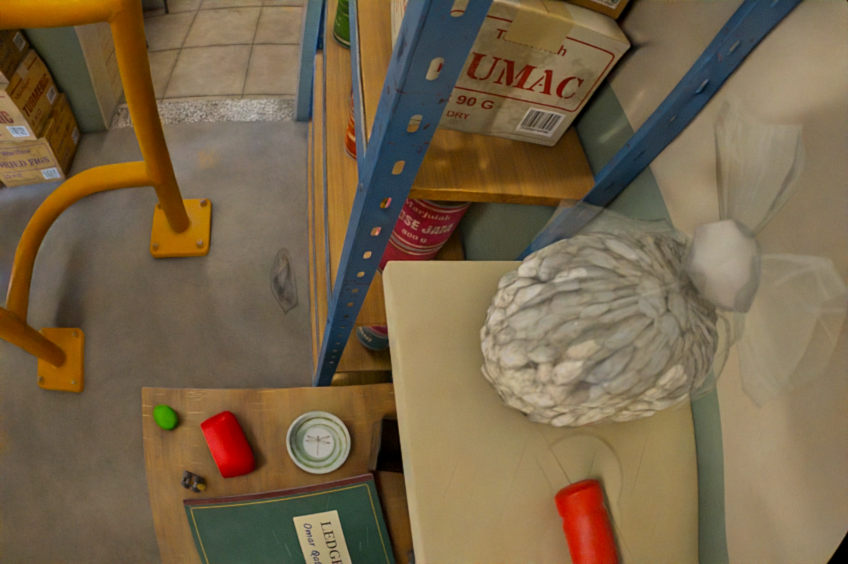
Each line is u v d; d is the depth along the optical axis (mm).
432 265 293
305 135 1815
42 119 1166
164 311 1374
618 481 261
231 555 515
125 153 1565
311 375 1426
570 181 417
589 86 350
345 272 491
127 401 1212
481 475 244
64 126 1329
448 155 389
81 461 1058
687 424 293
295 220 1641
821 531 166
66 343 1178
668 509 258
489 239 697
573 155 435
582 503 221
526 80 345
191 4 2045
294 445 626
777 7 176
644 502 257
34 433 1026
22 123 1066
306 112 1795
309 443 637
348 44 924
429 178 373
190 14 2002
